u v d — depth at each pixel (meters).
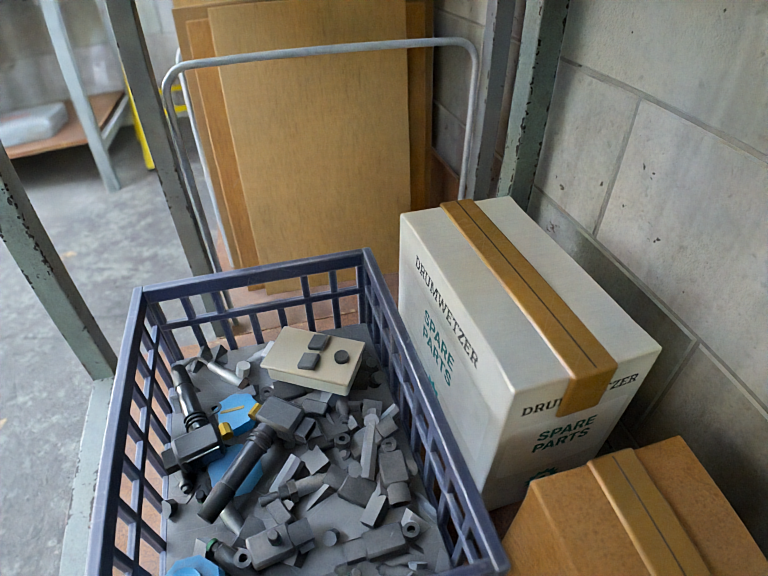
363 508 0.449
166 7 1.835
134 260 1.251
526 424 0.400
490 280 0.464
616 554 0.312
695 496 0.342
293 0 0.705
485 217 0.552
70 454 0.788
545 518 0.342
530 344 0.396
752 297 0.385
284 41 0.734
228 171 0.836
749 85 0.343
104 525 0.314
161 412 0.646
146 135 0.604
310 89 0.786
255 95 0.767
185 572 0.357
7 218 0.492
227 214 0.900
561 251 0.502
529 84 0.571
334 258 0.566
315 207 0.901
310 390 0.561
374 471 0.474
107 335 1.025
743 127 0.360
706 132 0.401
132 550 0.352
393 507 0.440
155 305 0.538
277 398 0.503
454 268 0.480
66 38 1.236
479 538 0.317
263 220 0.886
